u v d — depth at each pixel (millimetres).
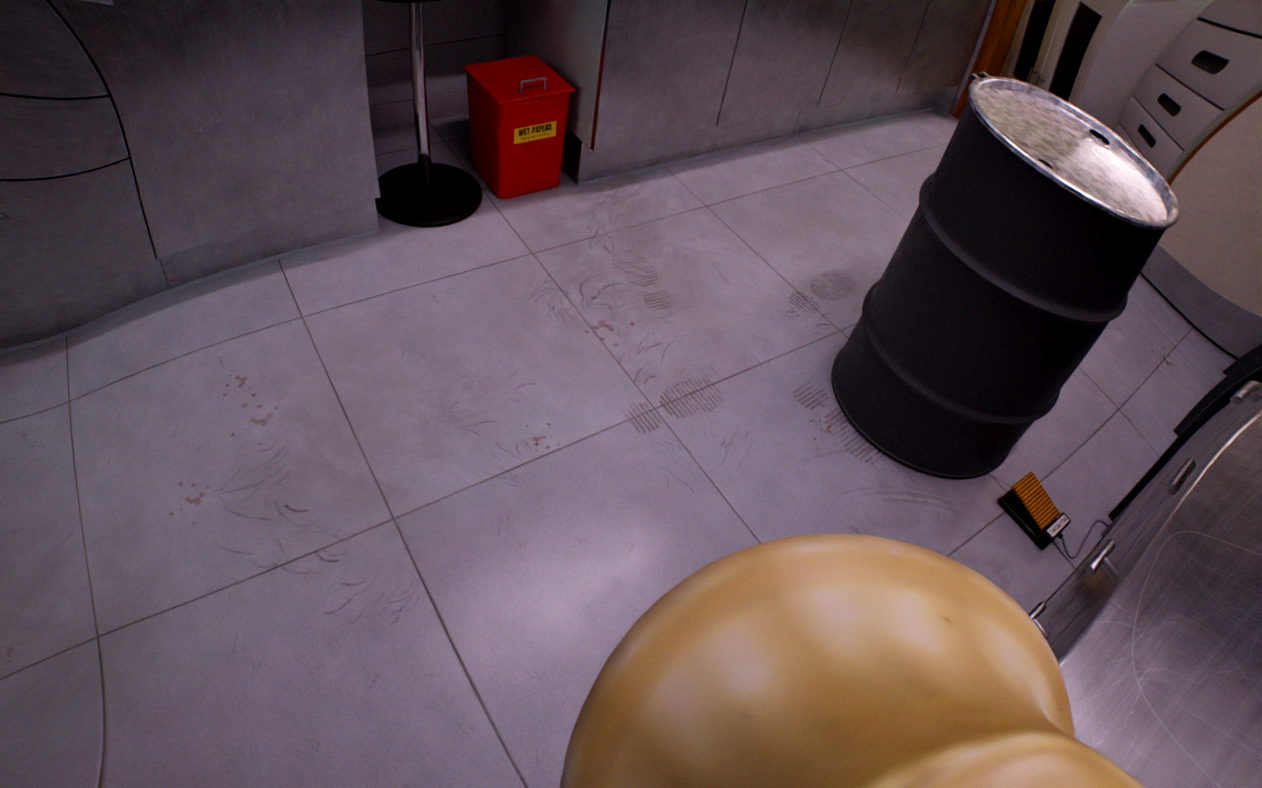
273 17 1221
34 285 1259
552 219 1963
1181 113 2172
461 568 1238
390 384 1491
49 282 1273
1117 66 2448
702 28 1843
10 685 967
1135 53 2403
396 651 1125
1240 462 410
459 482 1355
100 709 950
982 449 1458
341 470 1335
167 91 1181
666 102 1962
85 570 1089
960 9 2360
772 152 2393
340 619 1145
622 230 1975
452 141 2160
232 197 1452
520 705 1098
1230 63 2071
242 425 1368
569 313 1717
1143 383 1877
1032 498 1458
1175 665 302
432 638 1149
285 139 1434
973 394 1344
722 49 1934
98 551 1119
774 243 2036
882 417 1514
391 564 1225
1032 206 1071
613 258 1886
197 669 1031
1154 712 284
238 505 1252
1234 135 1899
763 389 1636
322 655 1100
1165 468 1203
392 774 994
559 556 1280
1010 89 1288
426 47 2051
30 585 1058
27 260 1222
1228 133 1905
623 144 1984
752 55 2011
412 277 1724
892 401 1474
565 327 1682
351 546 1236
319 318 1589
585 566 1274
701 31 1848
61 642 1005
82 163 1162
